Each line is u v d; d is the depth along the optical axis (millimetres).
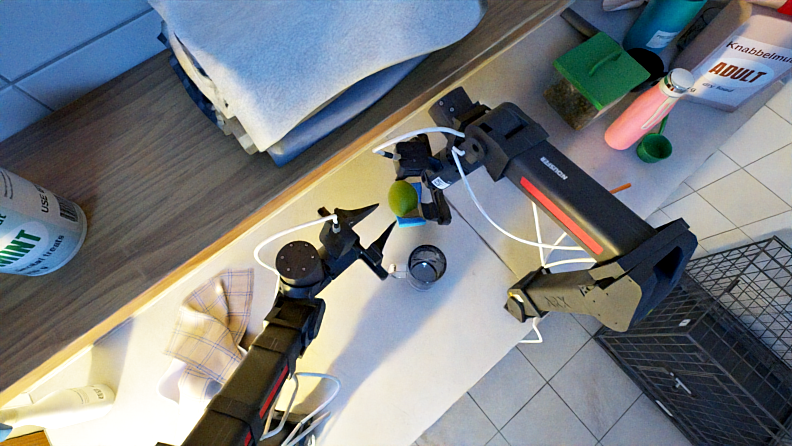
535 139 413
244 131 300
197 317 740
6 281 322
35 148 365
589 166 869
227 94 259
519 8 423
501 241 810
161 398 709
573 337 1602
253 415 367
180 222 339
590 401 1519
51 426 599
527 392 1531
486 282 781
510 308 693
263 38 260
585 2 1038
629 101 929
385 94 375
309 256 499
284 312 516
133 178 354
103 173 356
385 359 732
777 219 1213
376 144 889
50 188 351
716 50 789
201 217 341
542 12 426
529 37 997
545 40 994
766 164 1136
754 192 1218
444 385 716
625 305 364
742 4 738
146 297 328
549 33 1002
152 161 360
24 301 316
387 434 688
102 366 728
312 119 343
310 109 295
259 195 348
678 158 876
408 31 307
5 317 312
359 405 705
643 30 904
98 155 362
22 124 373
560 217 402
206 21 273
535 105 925
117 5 350
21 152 363
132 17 366
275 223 825
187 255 329
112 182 353
